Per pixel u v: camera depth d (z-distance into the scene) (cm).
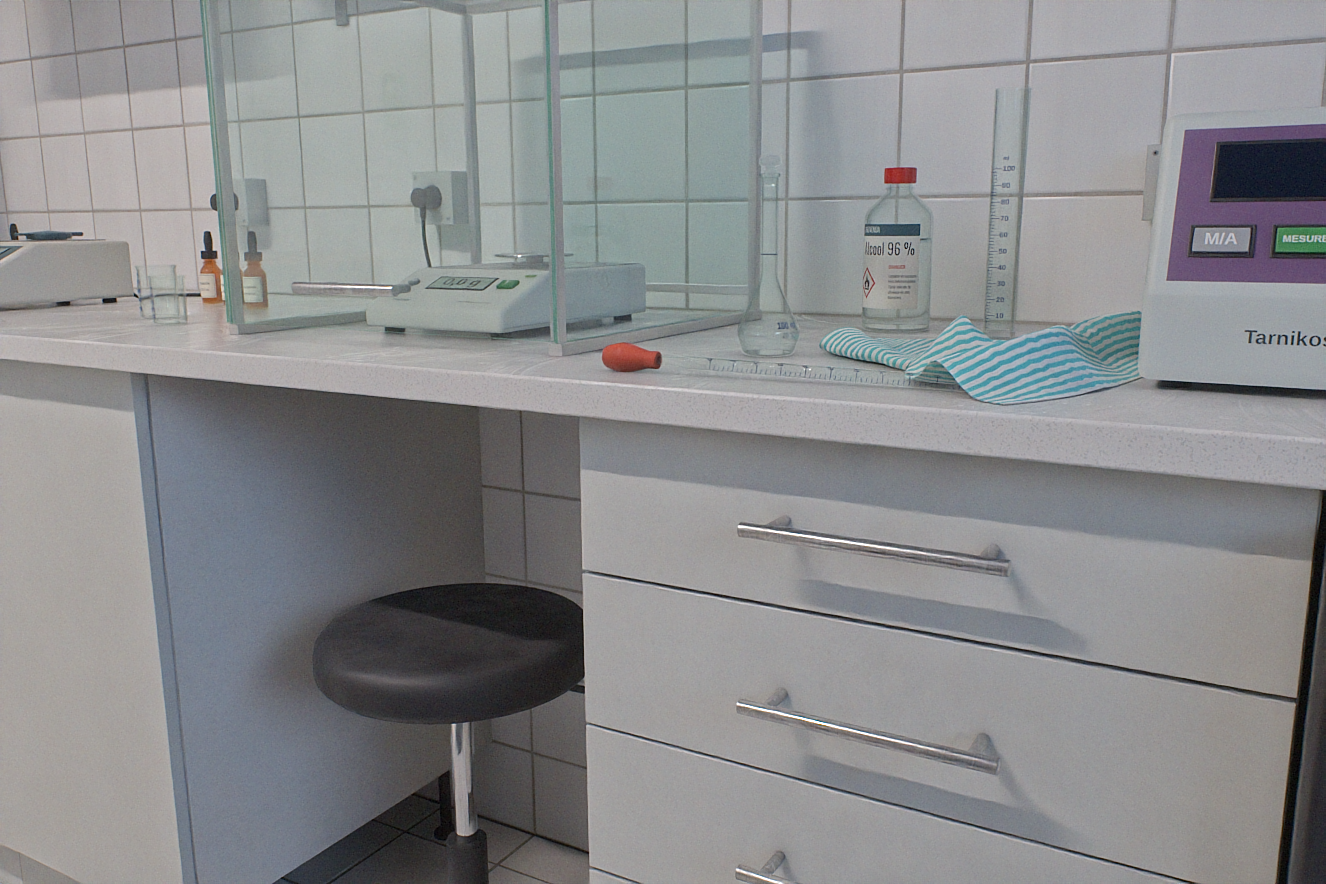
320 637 127.5
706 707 92.6
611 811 99.8
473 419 176.7
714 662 91.4
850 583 83.9
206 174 200.8
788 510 85.5
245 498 139.5
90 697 140.1
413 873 177.1
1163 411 72.3
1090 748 76.8
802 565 85.7
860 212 140.3
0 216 235.7
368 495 158.1
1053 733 78.0
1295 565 68.4
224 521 137.0
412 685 115.2
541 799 185.8
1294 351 76.2
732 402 81.8
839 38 137.8
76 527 135.1
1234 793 72.5
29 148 226.3
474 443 177.4
